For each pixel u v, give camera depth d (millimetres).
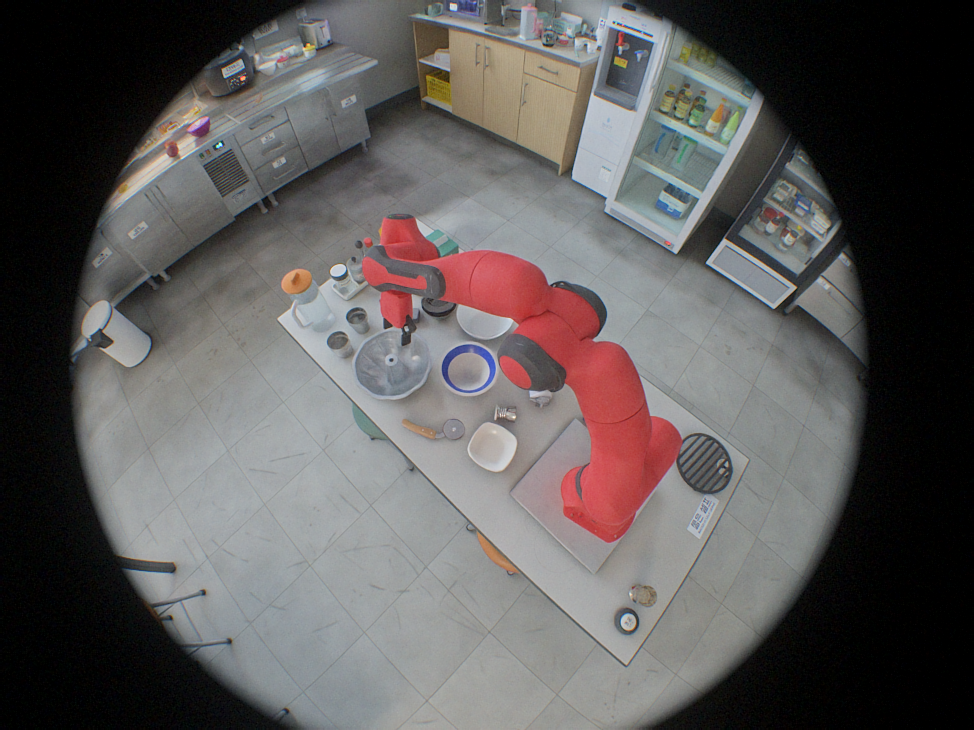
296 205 2721
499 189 2761
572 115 2384
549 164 2894
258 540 1614
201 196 2166
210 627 1415
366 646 1417
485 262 582
